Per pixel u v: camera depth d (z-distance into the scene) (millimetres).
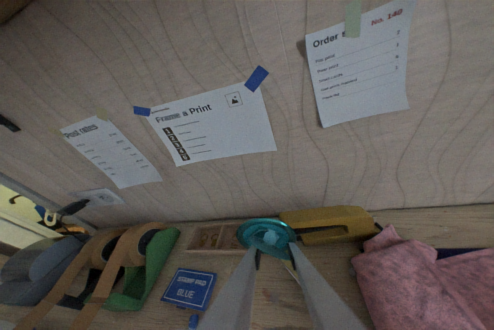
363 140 247
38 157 370
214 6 170
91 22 192
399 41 169
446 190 291
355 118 223
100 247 340
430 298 180
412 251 231
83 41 206
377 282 207
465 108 203
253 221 141
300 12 165
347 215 248
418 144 241
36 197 477
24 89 260
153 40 196
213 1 167
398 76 187
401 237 279
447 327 159
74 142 324
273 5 164
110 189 418
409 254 229
